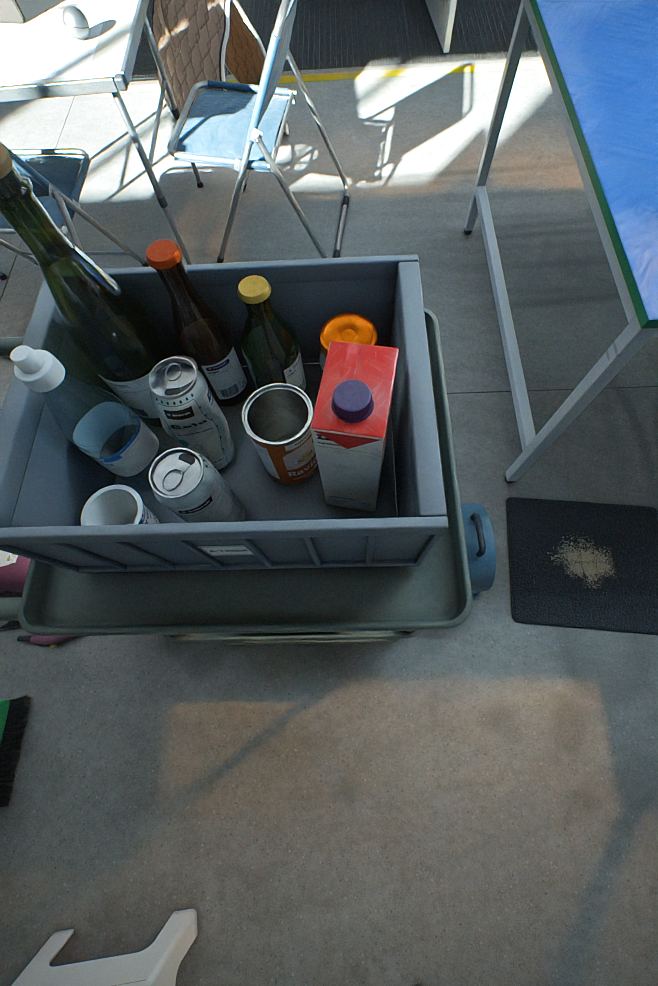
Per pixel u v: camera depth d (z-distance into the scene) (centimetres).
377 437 32.7
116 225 202.0
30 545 38.6
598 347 165.7
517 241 187.8
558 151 208.6
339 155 214.1
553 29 106.3
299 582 48.8
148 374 46.2
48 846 114.4
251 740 121.6
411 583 48.2
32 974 94.4
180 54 197.1
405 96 229.9
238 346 55.1
